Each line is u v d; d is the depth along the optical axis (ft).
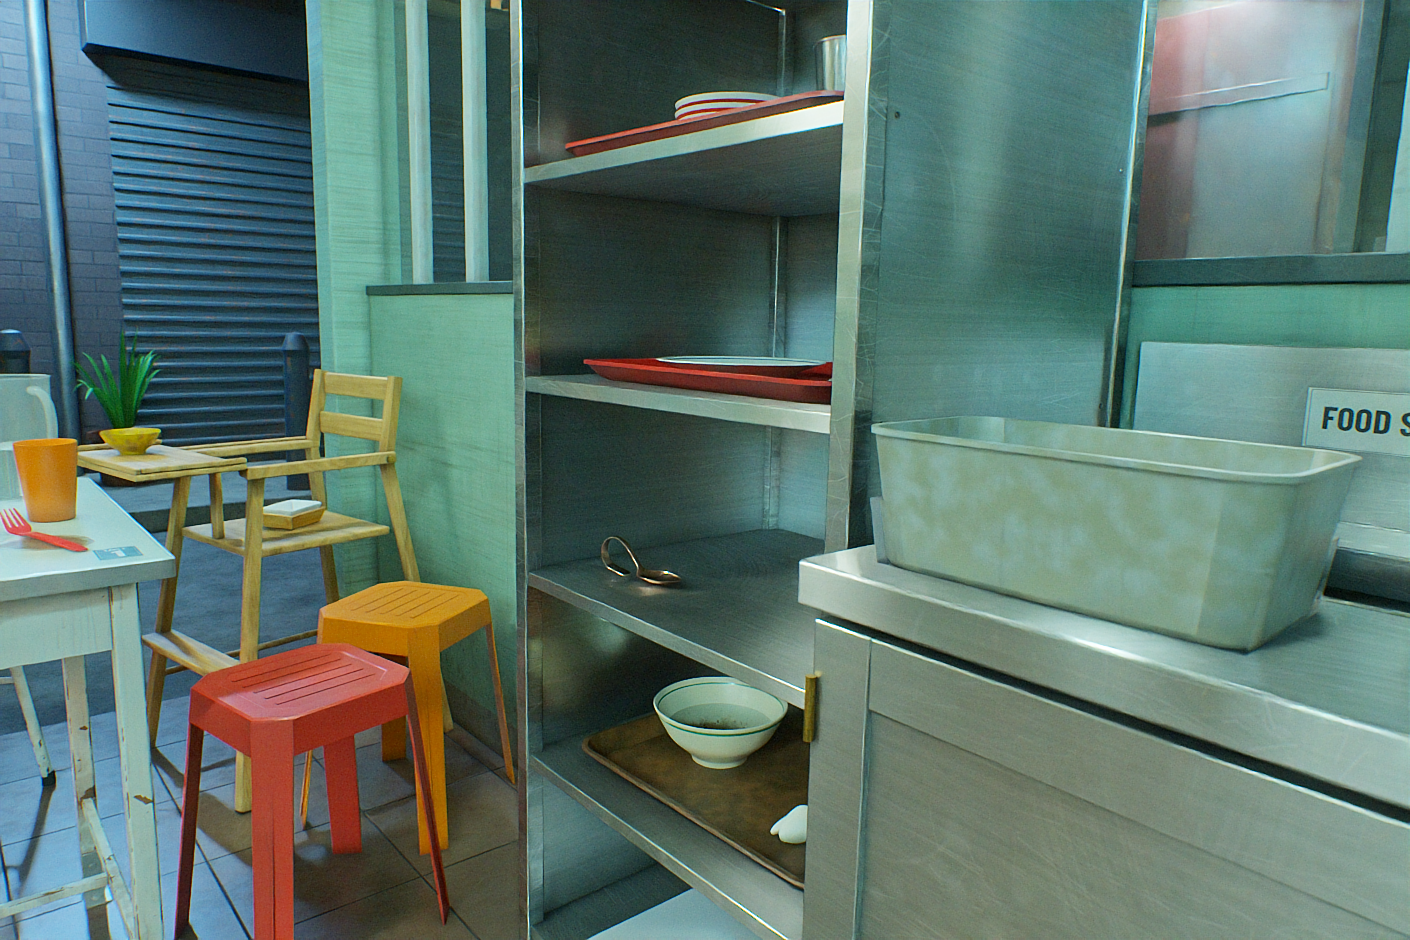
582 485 3.966
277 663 5.319
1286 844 1.495
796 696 2.667
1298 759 1.460
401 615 6.213
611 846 4.340
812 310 4.402
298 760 7.290
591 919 4.103
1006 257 2.773
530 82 3.520
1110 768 1.712
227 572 12.436
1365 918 1.421
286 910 4.634
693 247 4.178
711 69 4.110
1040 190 2.841
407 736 7.747
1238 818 1.548
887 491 2.172
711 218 4.222
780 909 2.929
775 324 4.513
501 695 6.833
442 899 5.375
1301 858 1.480
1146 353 3.241
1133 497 1.737
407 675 5.200
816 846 2.316
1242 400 3.021
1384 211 9.367
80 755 5.472
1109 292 3.195
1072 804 1.798
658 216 4.033
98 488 5.170
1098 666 1.698
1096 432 2.268
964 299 2.667
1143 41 3.096
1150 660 1.631
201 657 6.823
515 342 3.692
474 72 7.078
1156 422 3.236
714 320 4.314
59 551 3.816
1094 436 2.272
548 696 3.999
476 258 7.289
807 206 4.055
